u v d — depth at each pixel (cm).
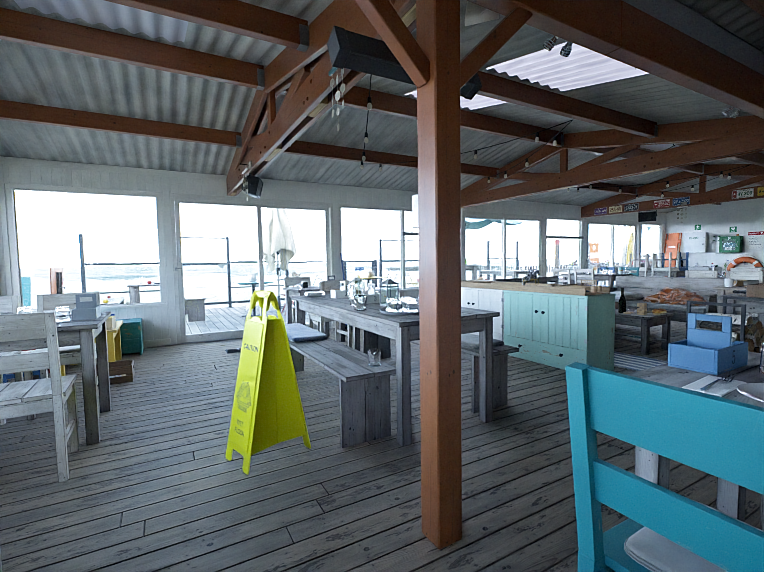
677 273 948.2
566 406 296.6
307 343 319.3
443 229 144.9
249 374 218.0
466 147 575.1
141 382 375.4
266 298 217.5
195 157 512.5
